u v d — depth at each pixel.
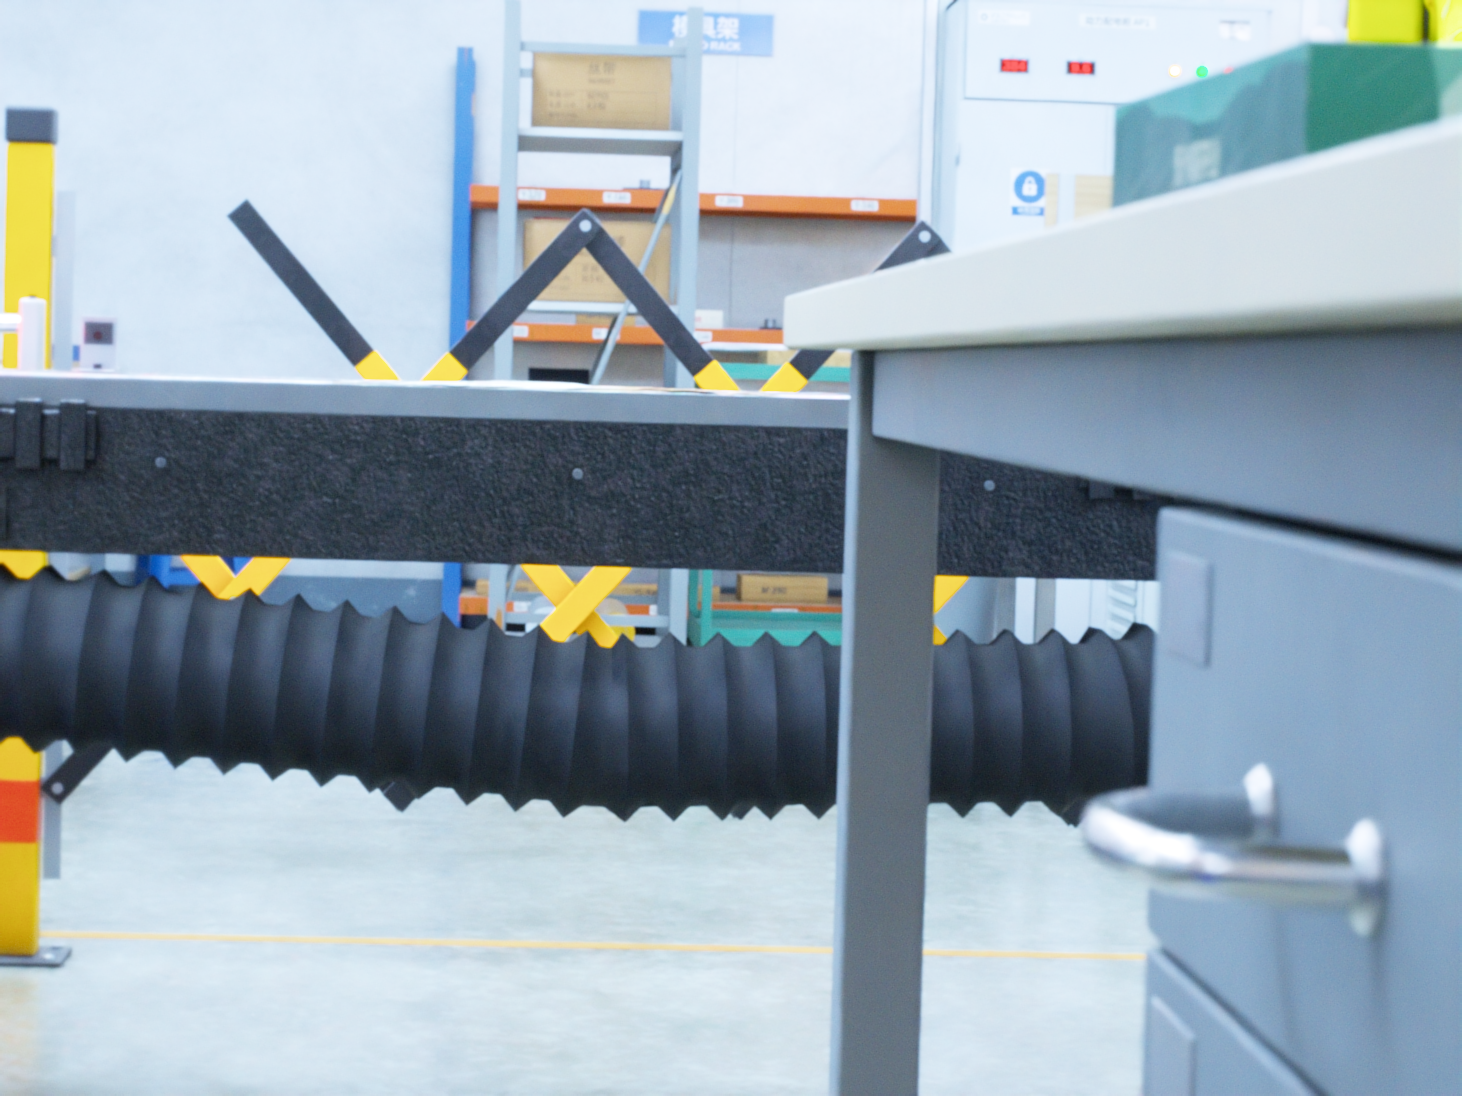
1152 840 0.713
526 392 3.464
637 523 3.475
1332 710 0.739
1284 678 0.785
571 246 5.098
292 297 11.553
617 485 3.472
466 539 3.467
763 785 3.463
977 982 5.164
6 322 4.181
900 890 1.771
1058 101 9.932
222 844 6.391
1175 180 0.975
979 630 7.634
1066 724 3.457
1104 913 5.873
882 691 1.766
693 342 5.137
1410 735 0.674
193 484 3.451
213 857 6.222
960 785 3.477
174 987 4.930
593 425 3.469
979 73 9.577
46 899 5.688
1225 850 0.700
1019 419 1.240
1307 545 0.768
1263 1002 0.798
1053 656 3.493
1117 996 5.081
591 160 11.584
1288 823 0.778
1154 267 0.757
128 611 3.435
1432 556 0.709
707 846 6.557
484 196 11.067
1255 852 0.698
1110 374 1.051
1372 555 0.713
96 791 7.110
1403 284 0.542
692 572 9.963
